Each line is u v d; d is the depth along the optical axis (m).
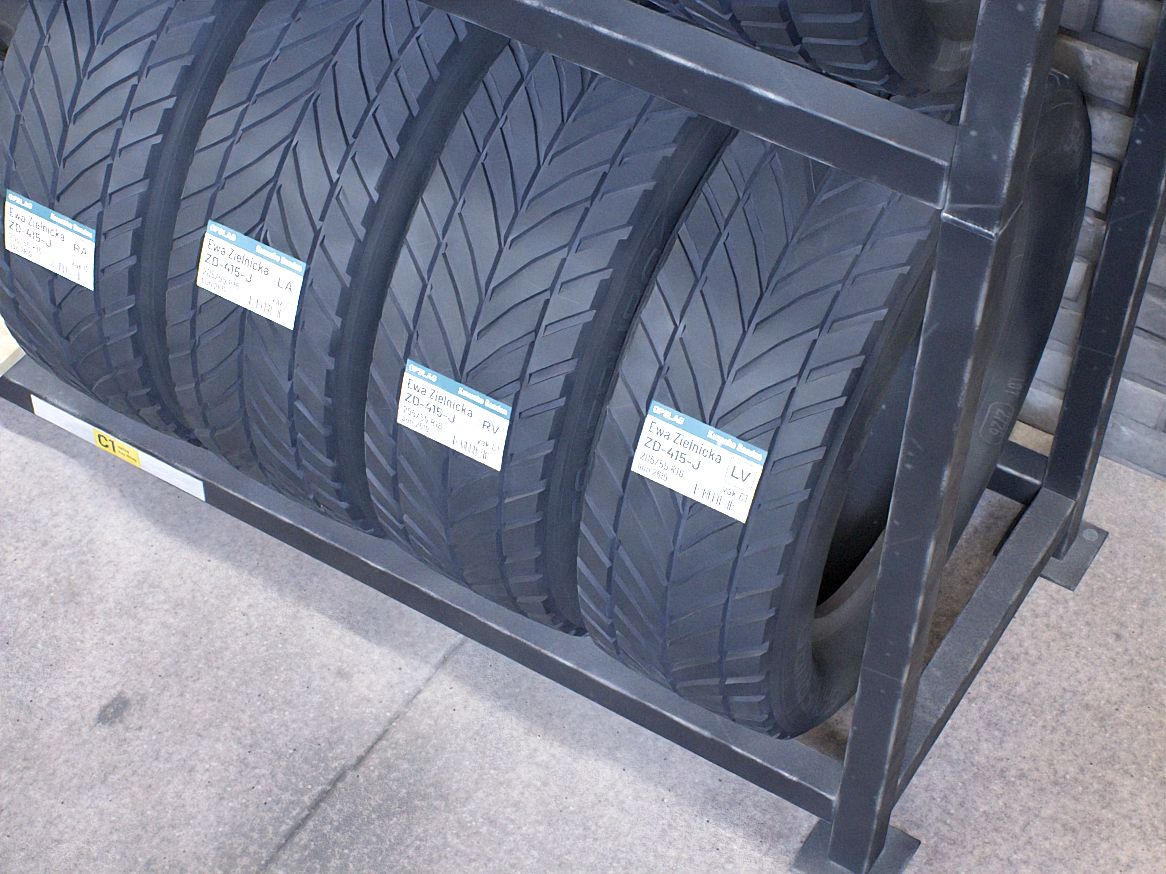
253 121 1.849
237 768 2.098
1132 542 2.308
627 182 1.742
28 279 2.008
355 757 2.108
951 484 1.650
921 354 1.563
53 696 2.150
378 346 1.828
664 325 1.714
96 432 2.265
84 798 2.072
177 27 1.894
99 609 2.223
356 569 2.162
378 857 2.034
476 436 1.803
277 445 1.958
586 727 2.137
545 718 2.143
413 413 1.828
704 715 2.026
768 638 1.756
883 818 1.977
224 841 2.043
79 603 2.228
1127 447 2.358
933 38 1.440
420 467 1.857
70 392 2.287
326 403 1.889
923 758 2.038
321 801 2.074
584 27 1.540
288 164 1.835
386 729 2.131
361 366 1.882
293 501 2.192
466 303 1.777
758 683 1.799
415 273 1.795
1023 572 2.148
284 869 2.024
